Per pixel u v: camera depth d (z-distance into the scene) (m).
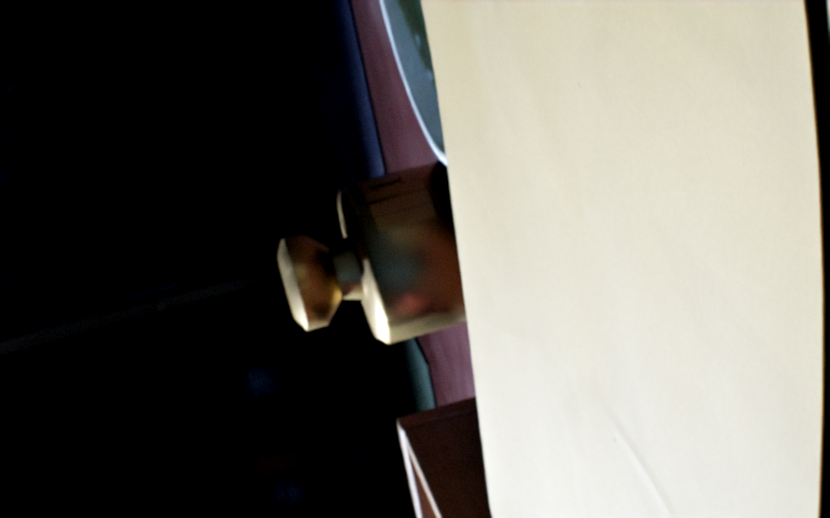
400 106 0.593
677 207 0.186
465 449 0.567
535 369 0.301
